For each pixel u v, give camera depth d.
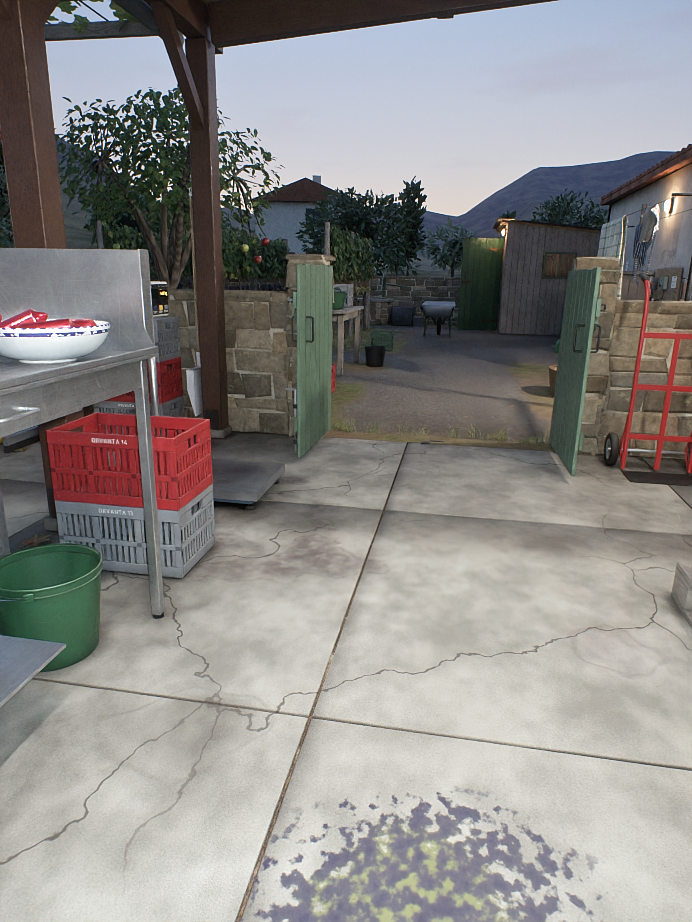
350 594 2.274
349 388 6.449
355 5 3.545
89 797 1.374
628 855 1.260
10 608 1.716
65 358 1.615
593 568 2.516
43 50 2.336
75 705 1.665
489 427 4.868
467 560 2.566
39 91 2.330
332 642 1.973
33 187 2.370
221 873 1.206
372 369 7.805
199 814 1.336
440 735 1.589
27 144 2.329
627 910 1.150
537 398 6.100
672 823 1.337
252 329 4.377
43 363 1.619
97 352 1.866
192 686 1.750
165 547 2.327
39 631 1.746
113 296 1.878
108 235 10.095
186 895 1.162
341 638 1.996
